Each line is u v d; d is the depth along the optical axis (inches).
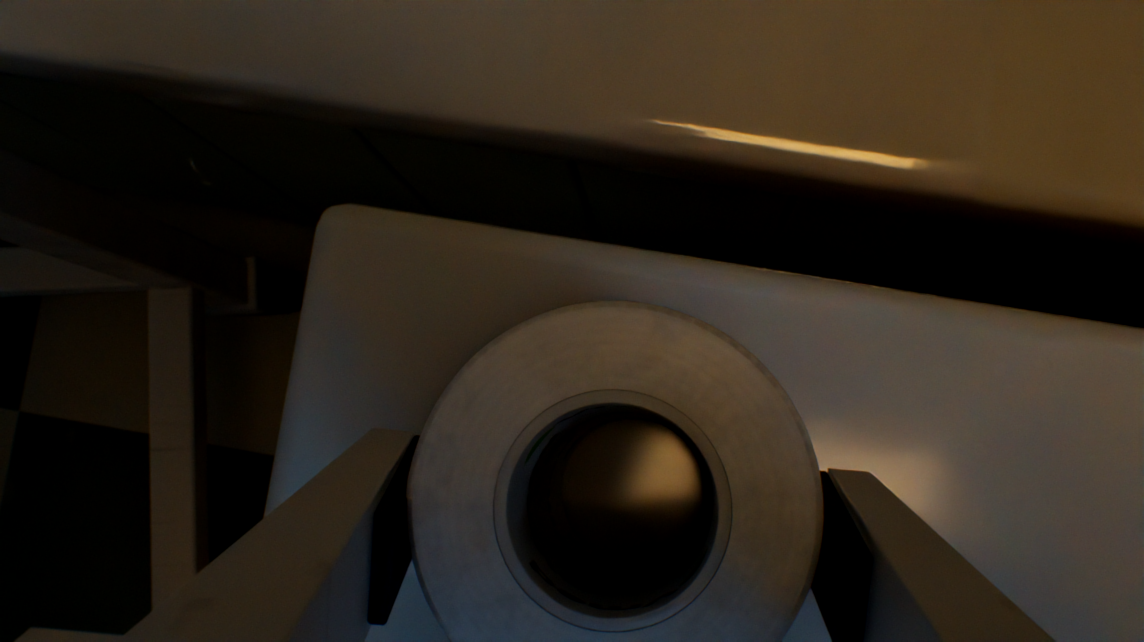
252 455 41.13
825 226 25.88
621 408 6.84
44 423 41.65
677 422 6.08
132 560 41.10
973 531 8.84
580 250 9.21
